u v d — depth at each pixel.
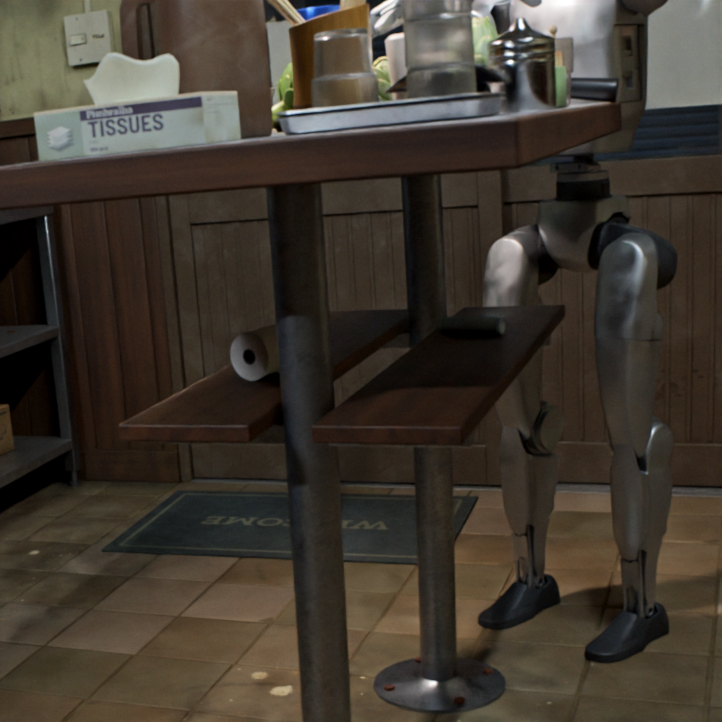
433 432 1.286
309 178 1.165
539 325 1.781
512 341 1.684
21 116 3.427
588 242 2.042
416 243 1.890
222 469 3.493
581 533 2.762
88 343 3.545
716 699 1.946
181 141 1.246
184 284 3.378
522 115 1.157
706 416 2.914
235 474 3.479
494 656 2.204
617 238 2.022
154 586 2.752
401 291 3.124
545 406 2.253
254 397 1.514
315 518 1.454
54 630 2.568
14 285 3.598
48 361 3.623
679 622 2.244
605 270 2.000
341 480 3.340
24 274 3.572
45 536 3.192
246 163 1.189
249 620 2.503
